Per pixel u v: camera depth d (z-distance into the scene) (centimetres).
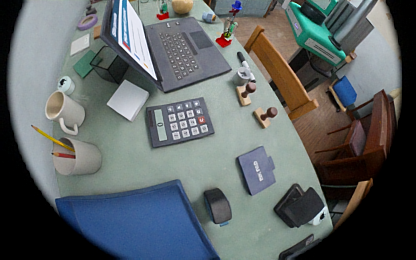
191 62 40.6
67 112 20.2
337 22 41.4
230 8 186.5
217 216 16.0
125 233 13.7
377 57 83.6
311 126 119.3
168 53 41.2
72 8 44.3
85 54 36.9
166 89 34.6
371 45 89.5
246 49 54.8
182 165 26.4
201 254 13.5
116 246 10.4
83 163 16.0
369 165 36.2
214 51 44.9
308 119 123.9
